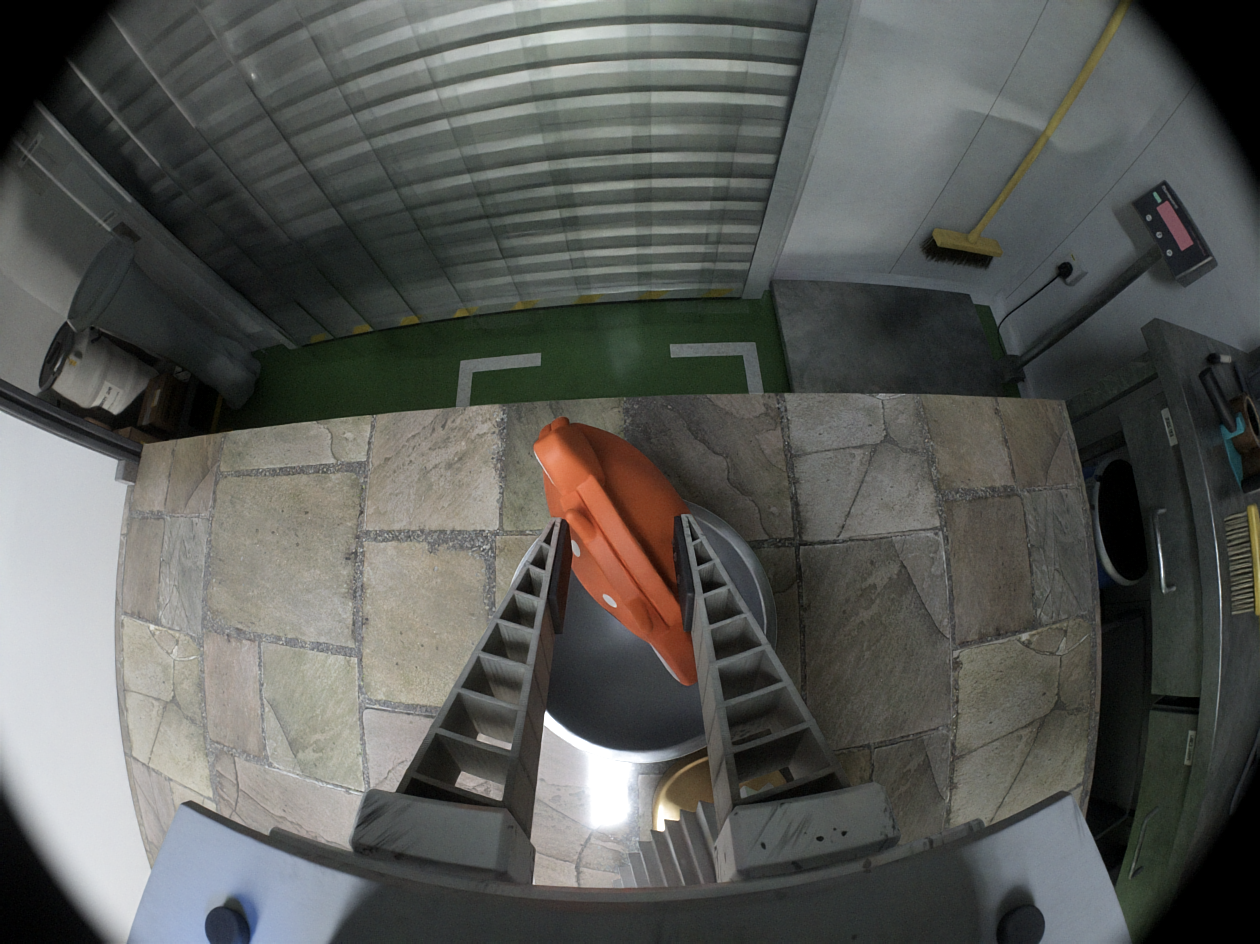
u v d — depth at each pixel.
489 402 1.340
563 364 1.359
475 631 0.356
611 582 0.118
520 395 1.340
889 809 0.052
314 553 0.380
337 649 0.355
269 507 0.395
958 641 0.329
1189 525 0.349
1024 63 0.495
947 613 0.337
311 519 0.389
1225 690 0.221
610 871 0.297
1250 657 0.219
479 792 0.320
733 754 0.067
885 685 0.326
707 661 0.086
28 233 0.496
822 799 0.055
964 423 0.380
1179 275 0.469
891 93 0.697
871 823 0.050
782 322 1.295
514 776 0.064
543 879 0.296
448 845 0.050
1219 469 0.305
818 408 0.391
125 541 0.396
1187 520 0.353
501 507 0.382
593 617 0.333
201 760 0.322
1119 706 0.656
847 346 1.266
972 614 0.334
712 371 1.329
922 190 0.964
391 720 0.338
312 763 0.326
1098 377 0.921
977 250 1.052
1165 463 0.401
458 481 0.390
